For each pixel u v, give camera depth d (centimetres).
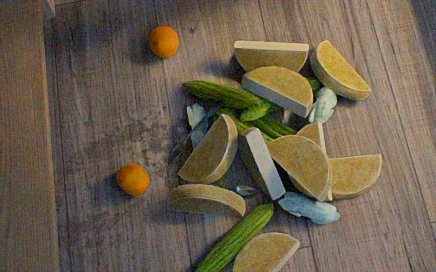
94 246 145.6
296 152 141.3
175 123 155.1
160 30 157.6
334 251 141.7
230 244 139.7
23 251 133.2
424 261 139.7
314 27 162.0
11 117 144.4
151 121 155.7
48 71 162.4
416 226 142.5
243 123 148.5
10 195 137.8
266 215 142.6
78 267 144.1
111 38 164.7
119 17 166.8
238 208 143.2
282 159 141.8
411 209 143.9
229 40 162.3
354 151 149.7
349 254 141.3
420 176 146.5
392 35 159.8
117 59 162.4
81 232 146.9
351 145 150.2
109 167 152.2
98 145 154.3
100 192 150.1
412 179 146.4
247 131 140.2
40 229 134.7
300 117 153.6
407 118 151.7
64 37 165.7
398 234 142.1
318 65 151.8
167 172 150.8
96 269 143.7
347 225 143.6
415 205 144.2
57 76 161.8
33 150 141.2
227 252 139.4
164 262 143.3
